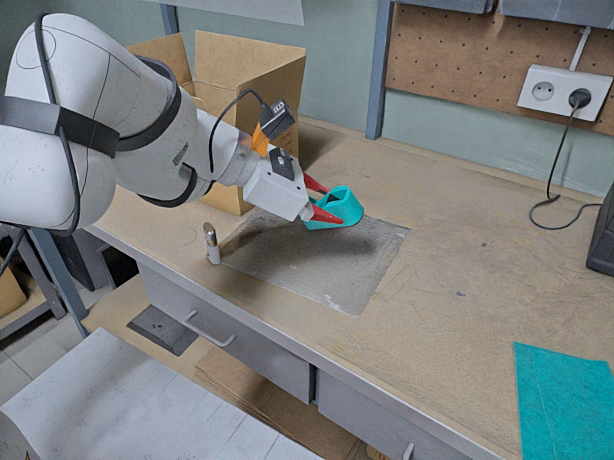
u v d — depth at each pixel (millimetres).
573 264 736
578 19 721
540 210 868
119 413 544
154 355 1340
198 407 551
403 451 619
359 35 1042
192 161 519
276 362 707
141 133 386
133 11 1464
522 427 500
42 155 289
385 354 585
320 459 500
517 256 752
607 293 681
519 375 555
